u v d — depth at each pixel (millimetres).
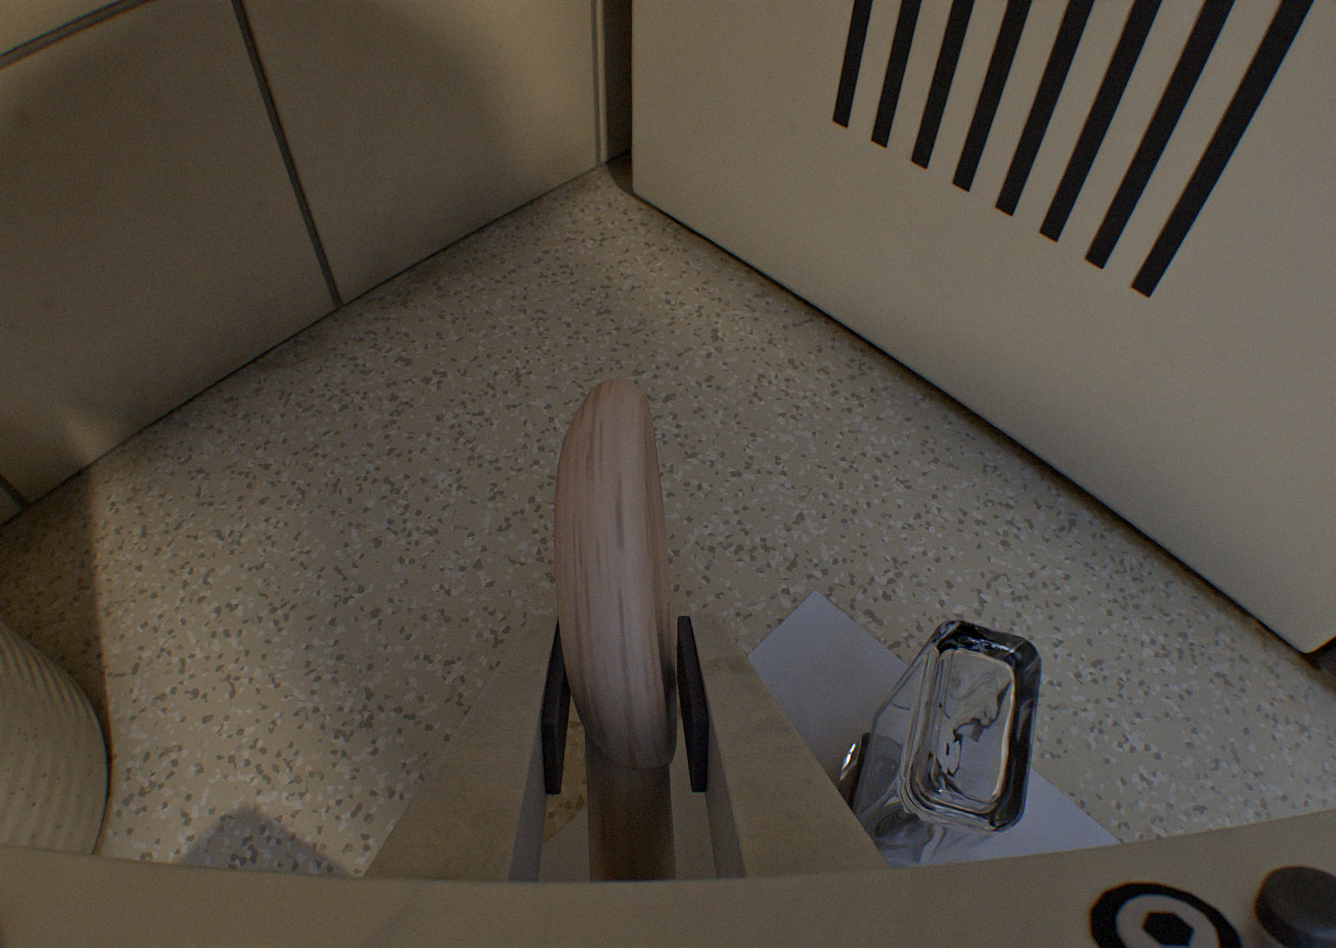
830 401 318
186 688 246
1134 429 246
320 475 295
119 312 266
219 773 231
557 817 227
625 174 404
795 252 317
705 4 271
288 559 274
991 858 219
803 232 307
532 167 372
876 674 252
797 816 79
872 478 297
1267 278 186
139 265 262
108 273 255
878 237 281
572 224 380
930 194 254
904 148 250
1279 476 214
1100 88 191
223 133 255
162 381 297
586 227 379
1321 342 184
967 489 295
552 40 331
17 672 194
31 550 274
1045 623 263
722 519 286
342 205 310
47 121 209
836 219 291
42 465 277
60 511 284
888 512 288
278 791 228
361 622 261
